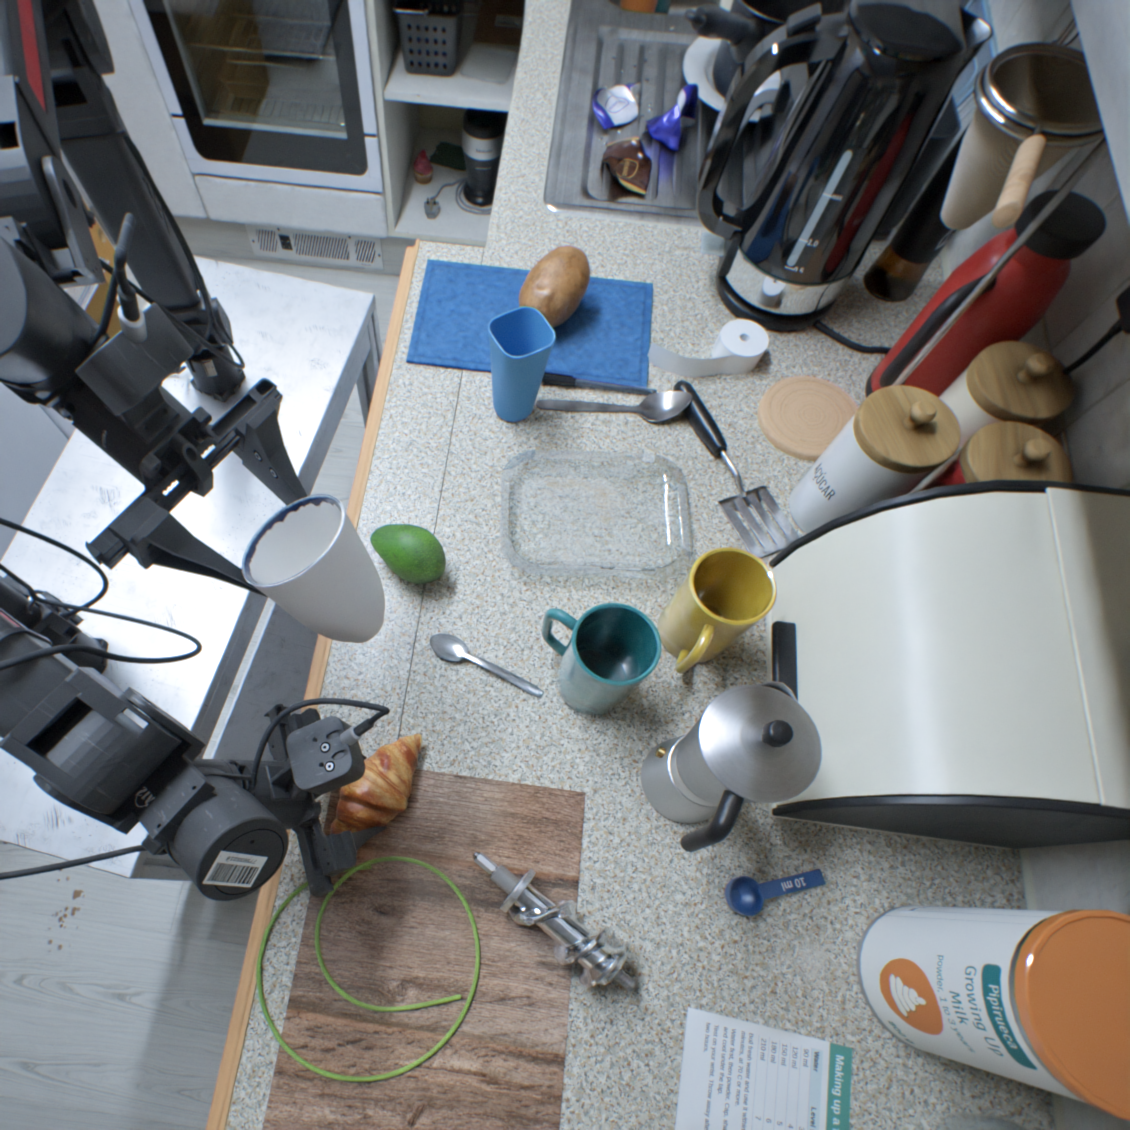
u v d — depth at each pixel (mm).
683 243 787
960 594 477
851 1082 503
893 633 496
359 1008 516
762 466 684
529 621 626
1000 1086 503
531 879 507
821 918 541
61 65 426
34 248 302
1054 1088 381
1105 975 376
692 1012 517
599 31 914
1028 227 478
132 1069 1305
